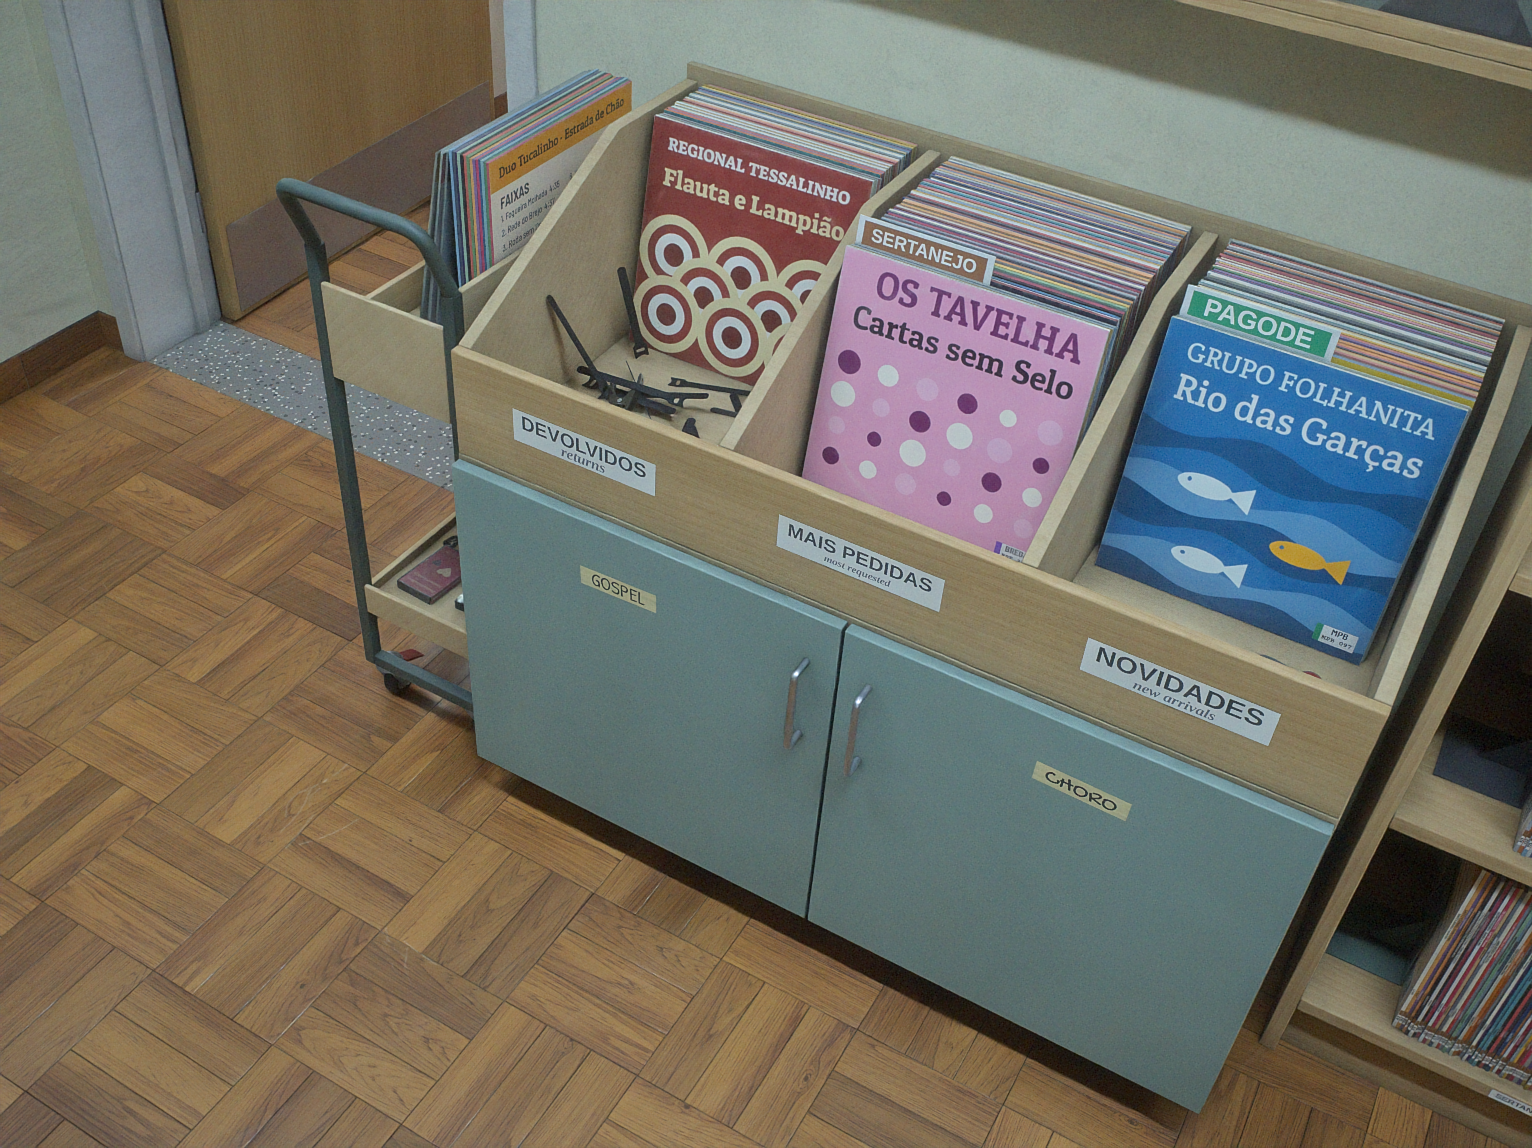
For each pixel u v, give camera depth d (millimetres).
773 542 1694
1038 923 1798
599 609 1886
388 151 3474
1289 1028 2013
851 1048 1986
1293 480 1640
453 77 3596
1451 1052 1886
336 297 1923
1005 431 1705
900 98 1922
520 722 2113
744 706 1849
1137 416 1744
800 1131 1892
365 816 2230
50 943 2030
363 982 2016
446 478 2857
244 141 3055
